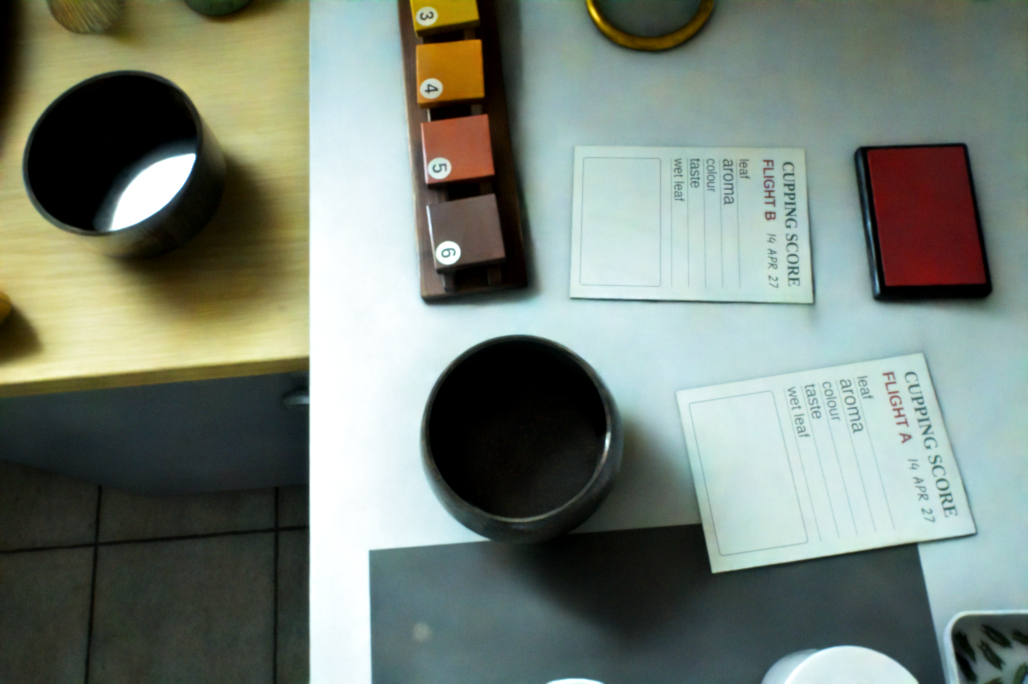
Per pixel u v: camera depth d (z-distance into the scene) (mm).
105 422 881
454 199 561
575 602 490
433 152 552
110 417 863
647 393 523
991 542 484
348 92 600
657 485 506
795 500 496
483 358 502
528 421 515
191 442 1000
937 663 468
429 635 490
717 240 546
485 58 591
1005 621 465
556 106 585
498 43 595
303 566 1393
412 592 497
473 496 505
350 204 574
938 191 534
